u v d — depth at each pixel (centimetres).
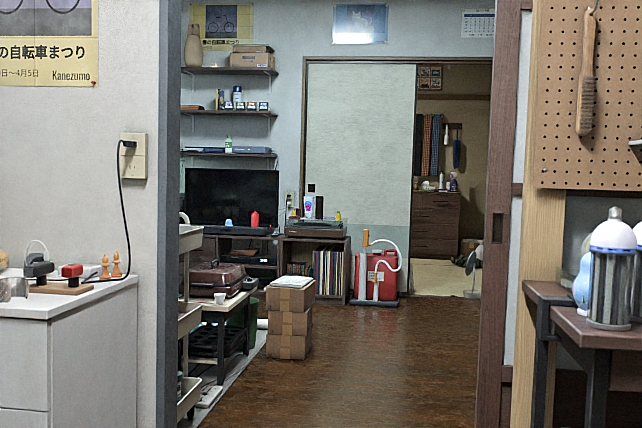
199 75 481.5
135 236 164.7
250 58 452.1
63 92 164.6
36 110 166.1
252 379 275.7
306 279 320.6
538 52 136.0
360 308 424.1
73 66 163.5
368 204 472.1
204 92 481.9
